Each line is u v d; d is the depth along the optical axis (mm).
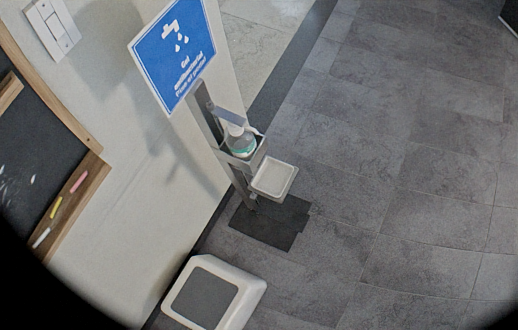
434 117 1685
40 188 390
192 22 565
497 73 1889
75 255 464
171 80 540
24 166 360
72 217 395
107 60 571
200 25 592
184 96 590
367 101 1786
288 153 1550
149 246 779
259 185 810
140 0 632
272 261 1114
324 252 1152
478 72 1906
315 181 1433
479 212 1228
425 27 2219
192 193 1016
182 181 936
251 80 1892
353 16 2305
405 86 1855
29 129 379
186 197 978
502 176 1358
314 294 989
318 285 1024
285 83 1881
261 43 2112
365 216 1285
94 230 542
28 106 379
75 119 480
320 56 2035
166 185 847
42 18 392
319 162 1513
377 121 1686
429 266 1053
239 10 2342
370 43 2114
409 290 970
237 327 782
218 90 1056
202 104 642
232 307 777
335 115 1721
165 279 888
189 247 1057
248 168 705
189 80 596
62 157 453
